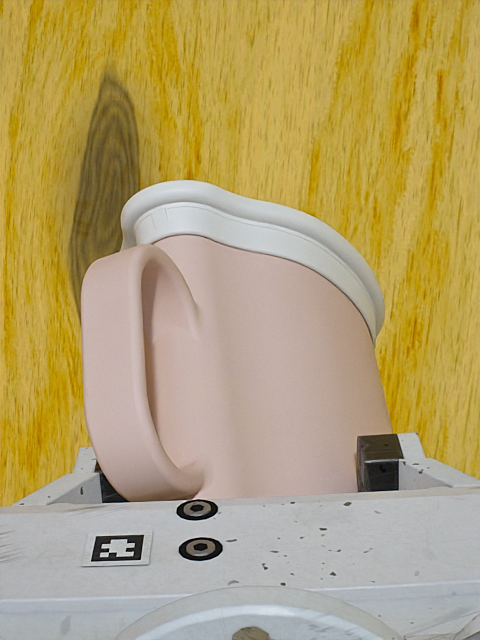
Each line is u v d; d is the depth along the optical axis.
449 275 0.612
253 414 0.290
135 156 0.665
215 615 0.181
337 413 0.306
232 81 0.639
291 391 0.300
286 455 0.288
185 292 0.293
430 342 0.620
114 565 0.221
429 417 0.625
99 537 0.230
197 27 0.642
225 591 0.186
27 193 0.692
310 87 0.625
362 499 0.240
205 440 0.278
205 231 0.310
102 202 0.676
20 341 0.706
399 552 0.221
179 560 0.221
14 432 0.716
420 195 0.612
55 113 0.679
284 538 0.227
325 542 0.225
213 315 0.298
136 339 0.260
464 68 0.595
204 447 0.277
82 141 0.675
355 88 0.616
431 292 0.616
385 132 0.614
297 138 0.631
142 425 0.253
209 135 0.648
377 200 0.620
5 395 0.715
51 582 0.216
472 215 0.604
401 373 0.627
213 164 0.649
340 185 0.626
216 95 0.644
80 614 0.210
